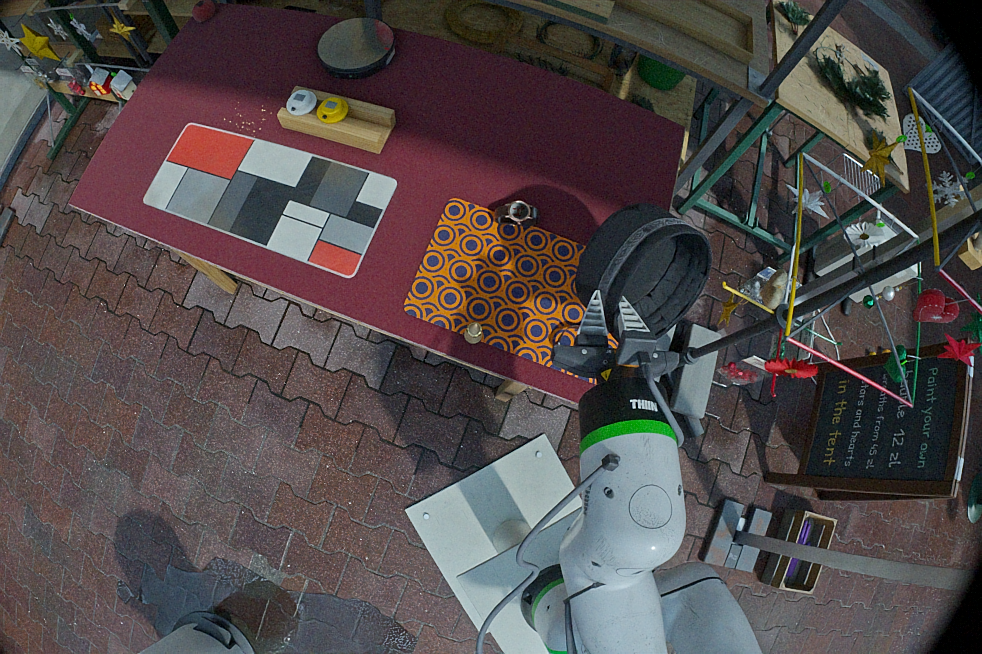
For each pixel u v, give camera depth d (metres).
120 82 1.253
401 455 1.621
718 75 1.055
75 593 1.418
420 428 1.641
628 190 0.964
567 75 1.646
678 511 0.434
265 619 1.475
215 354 1.661
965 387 0.866
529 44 1.660
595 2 0.999
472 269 0.913
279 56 1.011
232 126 0.967
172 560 1.496
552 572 0.873
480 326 0.846
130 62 1.941
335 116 0.916
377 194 0.939
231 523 1.542
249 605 1.483
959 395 0.883
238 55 1.011
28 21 1.348
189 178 0.937
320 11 1.519
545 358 0.885
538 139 0.979
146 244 1.737
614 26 1.066
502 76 1.011
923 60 2.348
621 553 0.421
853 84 1.044
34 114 1.715
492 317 0.896
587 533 0.462
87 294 1.686
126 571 1.467
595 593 0.507
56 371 1.611
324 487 1.587
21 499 1.481
